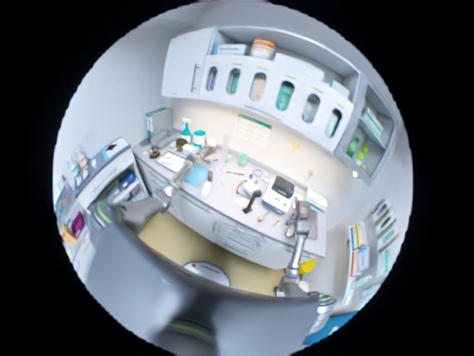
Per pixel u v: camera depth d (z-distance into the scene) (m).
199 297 0.080
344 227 0.862
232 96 0.547
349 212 0.866
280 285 0.419
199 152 0.789
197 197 0.763
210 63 0.442
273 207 0.778
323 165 0.816
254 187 0.807
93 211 0.106
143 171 1.100
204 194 0.754
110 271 0.053
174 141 1.166
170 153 1.012
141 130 1.000
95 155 0.516
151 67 0.579
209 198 0.778
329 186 0.879
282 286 0.399
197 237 1.396
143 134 1.057
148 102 0.874
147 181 1.206
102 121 0.461
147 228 1.266
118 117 0.627
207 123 1.086
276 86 0.423
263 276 1.158
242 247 1.031
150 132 1.042
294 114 0.472
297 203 0.704
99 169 0.456
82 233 0.240
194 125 1.161
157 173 0.859
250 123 0.918
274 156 1.001
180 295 0.076
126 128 0.791
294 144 0.853
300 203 0.668
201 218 1.004
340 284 0.411
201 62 0.447
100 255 0.057
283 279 0.433
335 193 0.875
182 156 0.987
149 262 0.092
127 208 0.242
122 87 0.460
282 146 0.915
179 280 0.090
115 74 0.273
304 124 0.477
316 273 0.864
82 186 0.303
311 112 0.464
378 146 0.297
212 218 0.902
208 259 1.227
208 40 0.319
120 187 0.852
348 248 0.629
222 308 0.075
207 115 1.030
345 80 0.271
